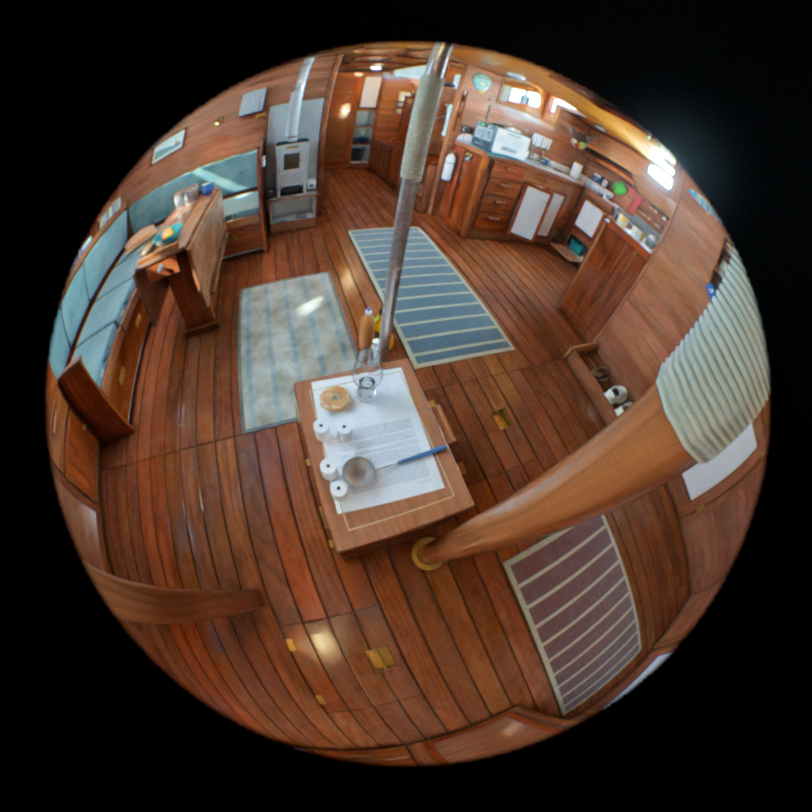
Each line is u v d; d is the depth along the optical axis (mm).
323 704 684
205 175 1514
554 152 2255
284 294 1819
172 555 903
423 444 885
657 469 195
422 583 1077
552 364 1849
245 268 1947
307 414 878
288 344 1601
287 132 1583
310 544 1094
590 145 2016
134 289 1215
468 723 670
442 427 931
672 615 912
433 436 904
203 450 1205
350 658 854
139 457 1089
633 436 218
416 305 1921
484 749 338
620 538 1259
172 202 1535
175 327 1560
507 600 1064
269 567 1006
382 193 3062
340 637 902
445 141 2055
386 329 959
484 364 1742
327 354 1602
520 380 1722
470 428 1497
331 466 748
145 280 946
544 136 2036
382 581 1061
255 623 855
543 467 1438
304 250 2141
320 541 1109
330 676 787
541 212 2340
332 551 1097
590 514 296
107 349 924
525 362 1810
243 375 1451
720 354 113
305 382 935
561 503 325
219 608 550
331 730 576
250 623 849
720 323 108
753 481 585
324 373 1534
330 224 2440
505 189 2173
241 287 1823
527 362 1814
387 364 1021
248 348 1548
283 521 1123
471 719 688
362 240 2308
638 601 1036
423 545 1112
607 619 991
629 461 222
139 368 1351
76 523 455
